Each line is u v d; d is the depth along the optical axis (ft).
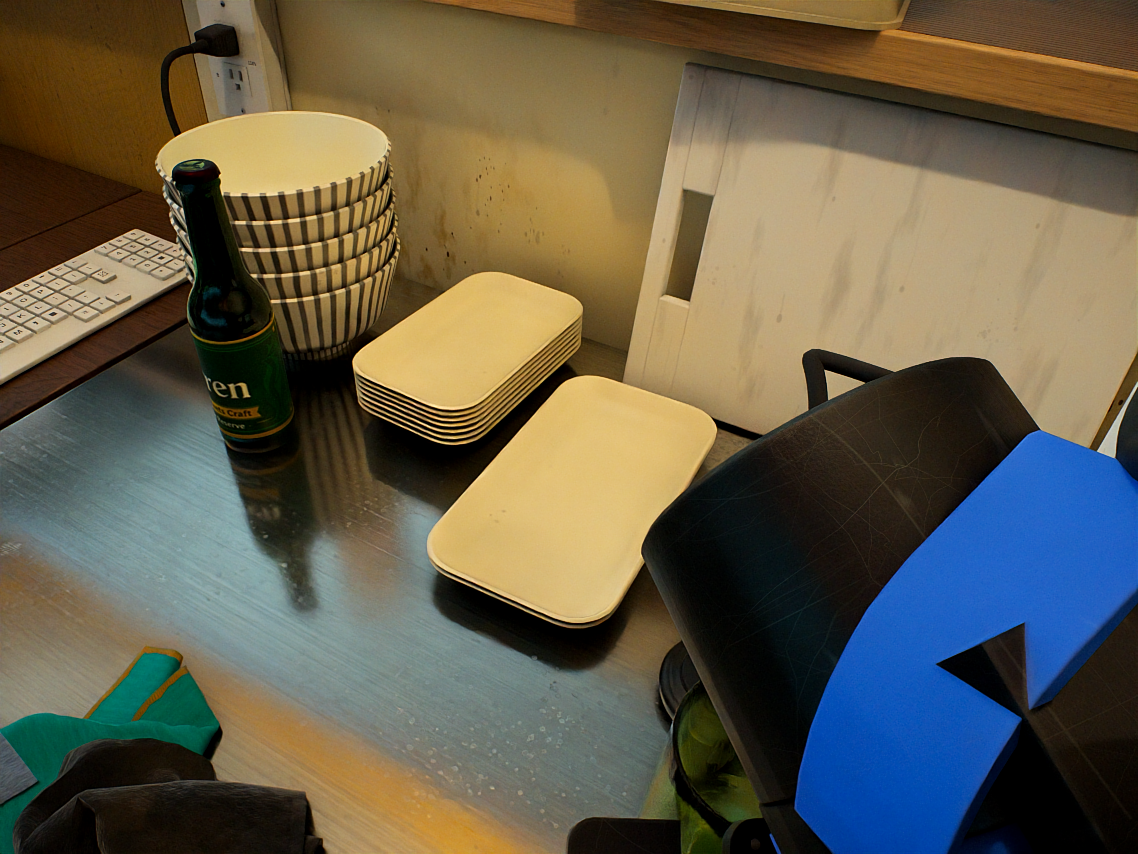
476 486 1.972
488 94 2.380
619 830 0.674
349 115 2.680
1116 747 0.251
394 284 2.875
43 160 3.638
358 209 2.147
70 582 1.802
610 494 2.049
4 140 3.794
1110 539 0.267
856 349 2.067
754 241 2.089
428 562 1.891
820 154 1.939
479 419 2.100
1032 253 1.805
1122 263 1.730
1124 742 0.252
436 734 1.557
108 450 2.146
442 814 1.438
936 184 1.846
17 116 3.632
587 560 1.877
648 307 2.296
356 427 2.258
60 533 1.913
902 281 1.956
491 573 1.836
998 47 1.620
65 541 1.894
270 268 2.129
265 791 1.392
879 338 2.030
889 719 0.289
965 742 0.263
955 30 1.717
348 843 1.392
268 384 2.050
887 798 0.285
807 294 2.075
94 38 3.090
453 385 2.216
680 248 2.348
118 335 2.567
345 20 2.482
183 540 1.912
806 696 0.326
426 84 2.467
